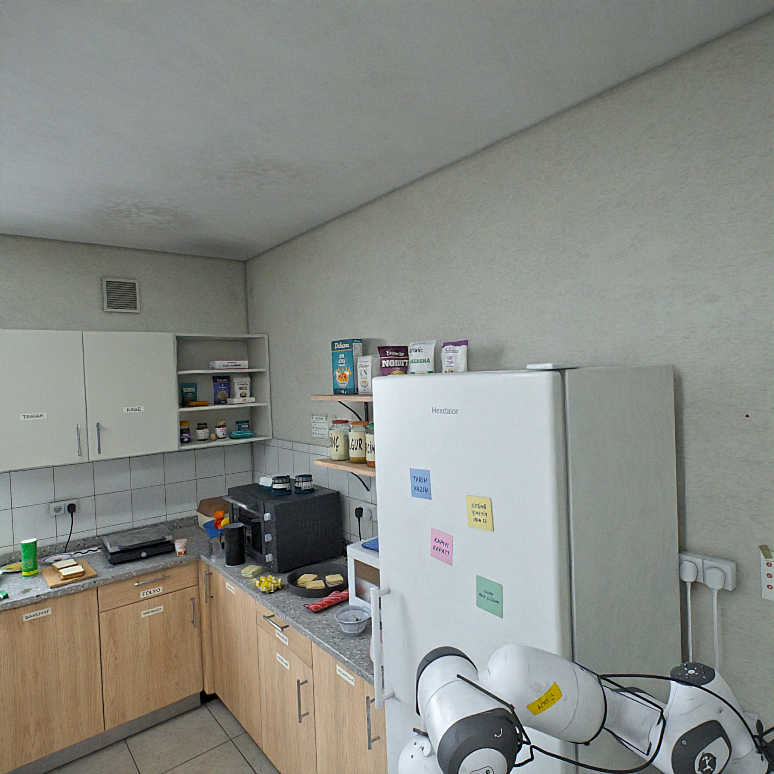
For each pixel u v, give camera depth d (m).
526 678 0.741
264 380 3.469
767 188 1.282
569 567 1.092
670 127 1.450
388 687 1.503
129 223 2.710
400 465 1.417
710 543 1.416
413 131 1.804
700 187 1.398
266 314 3.449
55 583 2.456
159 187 2.227
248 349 3.645
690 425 1.443
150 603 2.712
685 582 1.471
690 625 1.407
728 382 1.366
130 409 2.889
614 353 1.604
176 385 3.068
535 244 1.808
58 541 2.942
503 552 1.152
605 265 1.614
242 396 3.524
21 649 2.362
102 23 1.204
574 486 1.092
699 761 0.796
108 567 2.688
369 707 1.644
